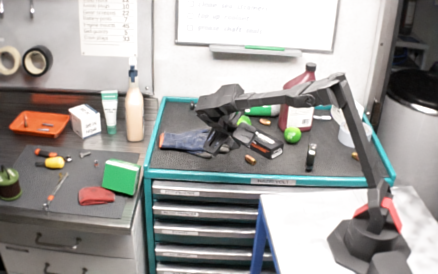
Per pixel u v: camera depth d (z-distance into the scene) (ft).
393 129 6.589
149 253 4.815
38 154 4.815
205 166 4.403
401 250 3.353
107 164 4.261
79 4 5.039
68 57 5.344
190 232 4.524
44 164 4.639
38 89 5.535
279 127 5.095
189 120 5.195
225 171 4.345
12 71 5.221
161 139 4.666
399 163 6.616
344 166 4.498
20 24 5.149
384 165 4.538
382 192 3.160
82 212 4.077
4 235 4.299
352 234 3.299
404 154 6.518
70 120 5.361
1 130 5.283
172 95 5.624
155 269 4.937
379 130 6.899
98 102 5.623
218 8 5.089
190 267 4.853
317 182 4.328
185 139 4.680
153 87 5.500
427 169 6.447
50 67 5.253
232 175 4.316
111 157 4.922
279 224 3.676
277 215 3.778
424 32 13.367
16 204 4.076
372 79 5.296
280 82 5.519
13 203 4.083
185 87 5.572
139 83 5.489
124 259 4.366
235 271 4.832
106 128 5.487
